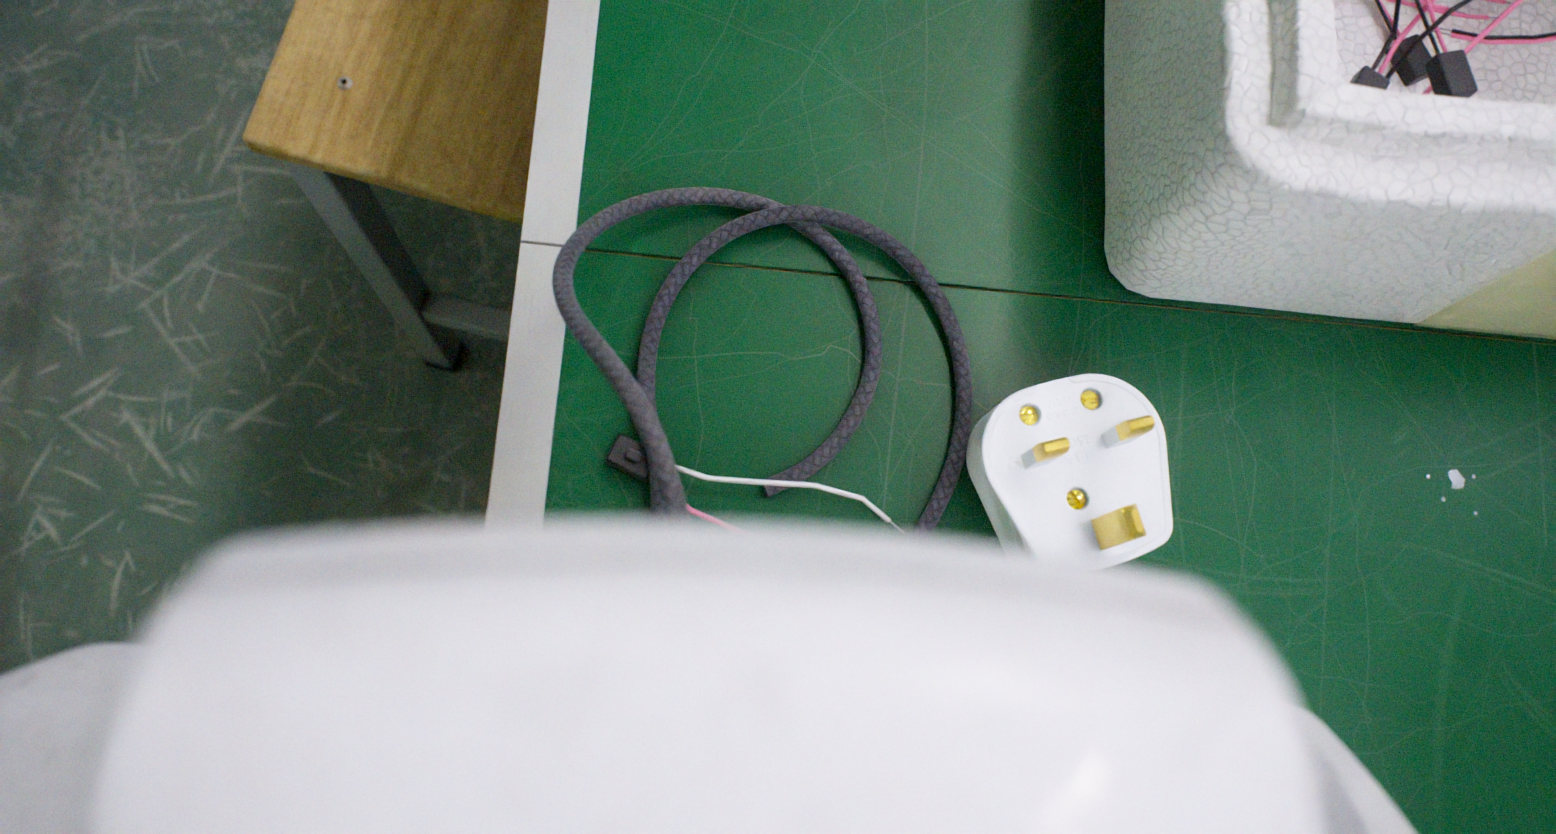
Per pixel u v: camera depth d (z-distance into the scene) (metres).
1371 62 0.343
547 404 0.313
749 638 0.062
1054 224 0.344
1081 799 0.062
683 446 0.316
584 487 0.310
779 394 0.322
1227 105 0.268
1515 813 0.320
